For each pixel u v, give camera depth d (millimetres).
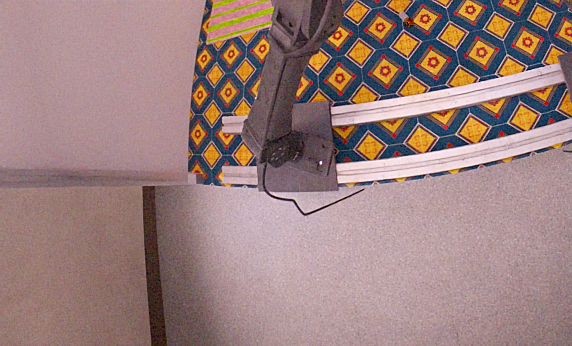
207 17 739
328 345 816
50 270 494
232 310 882
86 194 786
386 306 928
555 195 1130
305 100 603
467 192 1190
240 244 1080
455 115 564
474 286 956
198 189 1227
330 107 554
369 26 678
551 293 889
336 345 818
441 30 656
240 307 895
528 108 554
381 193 1217
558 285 905
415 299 942
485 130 543
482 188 1192
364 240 1104
